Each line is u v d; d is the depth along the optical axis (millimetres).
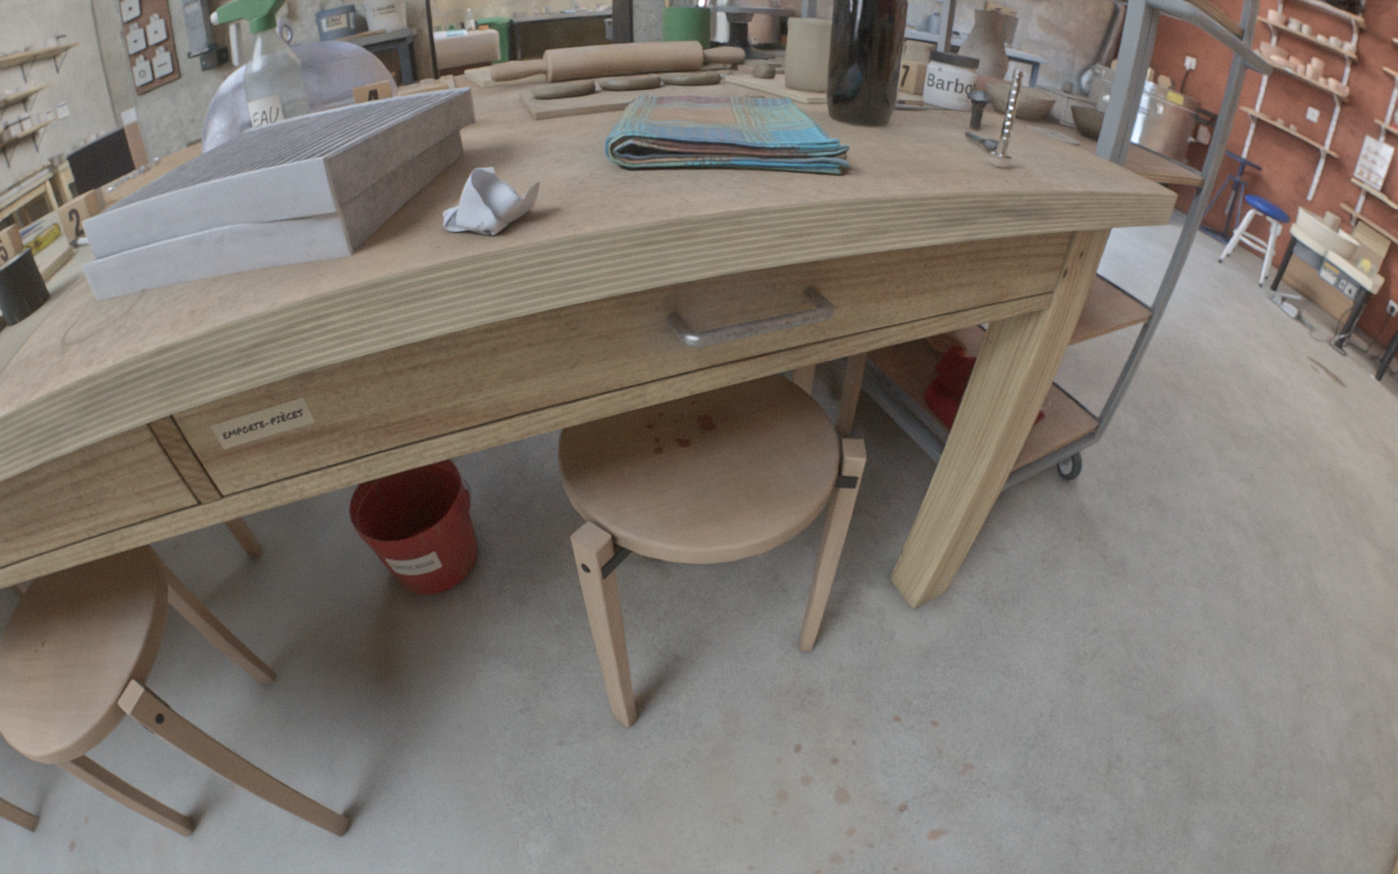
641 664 901
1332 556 976
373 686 828
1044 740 769
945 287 481
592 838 681
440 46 2925
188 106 1620
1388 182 1735
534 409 386
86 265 240
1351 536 1017
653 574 1040
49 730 280
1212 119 2671
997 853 640
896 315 477
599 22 5430
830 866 652
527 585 1010
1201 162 3108
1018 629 936
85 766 393
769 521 550
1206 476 1231
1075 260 536
